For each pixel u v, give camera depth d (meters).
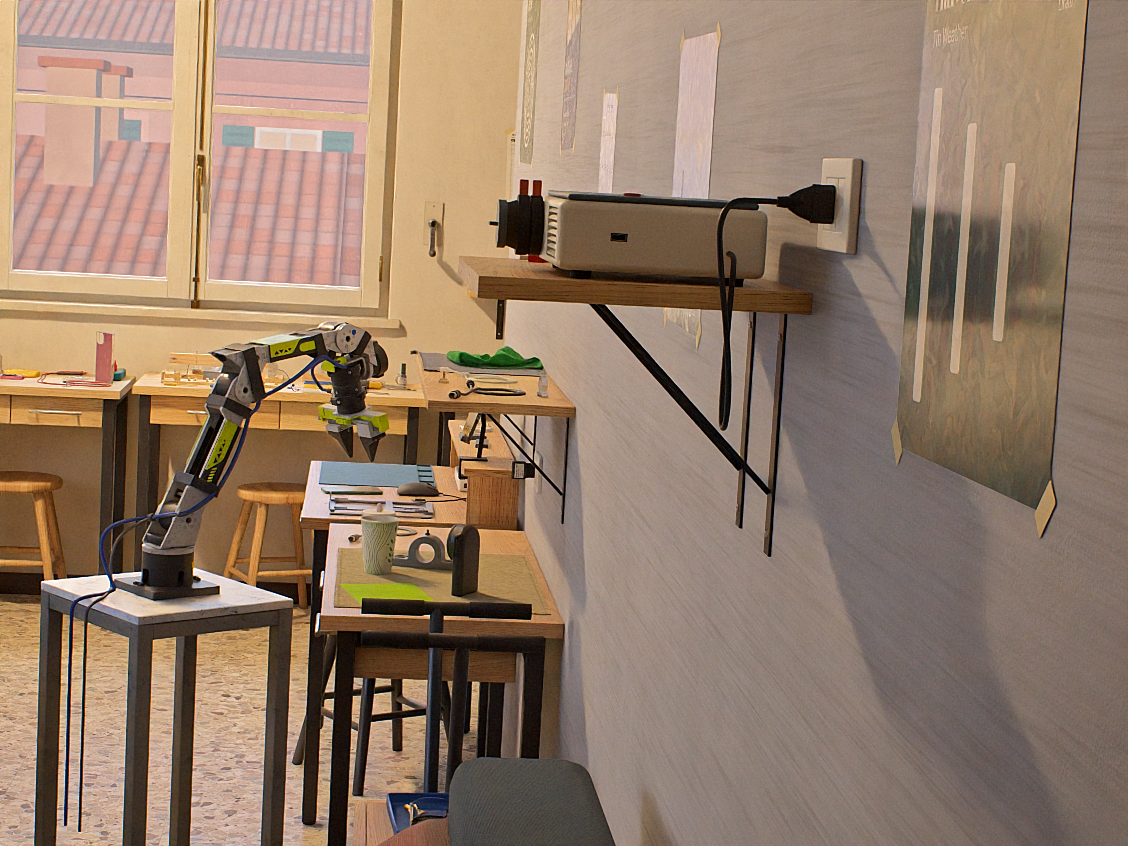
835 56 1.874
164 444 7.471
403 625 3.929
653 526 2.864
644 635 2.903
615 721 3.168
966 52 1.460
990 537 1.358
